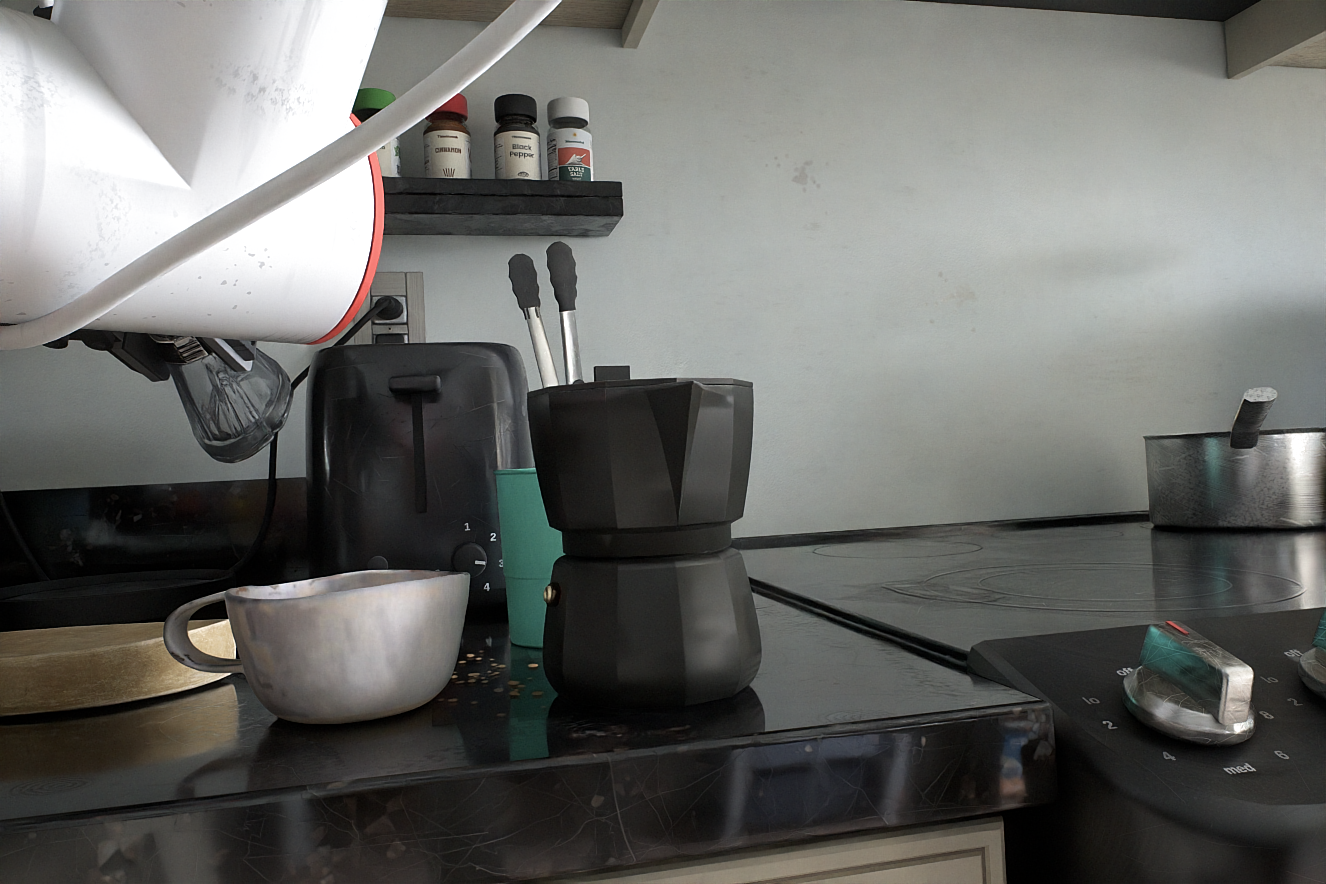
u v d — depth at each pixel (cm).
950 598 59.1
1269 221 121.3
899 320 109.5
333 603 36.4
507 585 53.9
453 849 31.6
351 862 30.9
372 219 28.9
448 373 66.0
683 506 38.3
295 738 36.6
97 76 23.3
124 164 23.4
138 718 40.9
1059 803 37.2
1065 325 114.4
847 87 108.8
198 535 90.4
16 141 21.6
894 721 35.4
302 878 30.6
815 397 107.0
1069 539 91.0
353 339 96.1
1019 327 113.0
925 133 110.9
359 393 64.7
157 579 84.0
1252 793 33.3
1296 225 122.2
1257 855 31.7
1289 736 36.7
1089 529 100.2
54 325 24.0
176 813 29.8
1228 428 119.1
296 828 30.6
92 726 39.9
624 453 37.8
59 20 23.7
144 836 29.6
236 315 27.7
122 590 76.5
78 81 22.9
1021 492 112.5
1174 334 117.7
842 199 108.3
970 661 43.0
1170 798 33.2
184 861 29.8
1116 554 77.5
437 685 39.8
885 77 109.9
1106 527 101.6
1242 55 117.9
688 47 104.7
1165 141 118.2
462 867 31.7
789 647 49.4
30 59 22.2
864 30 109.5
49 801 30.6
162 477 91.8
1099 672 41.0
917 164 110.5
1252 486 90.4
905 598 59.9
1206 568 66.9
